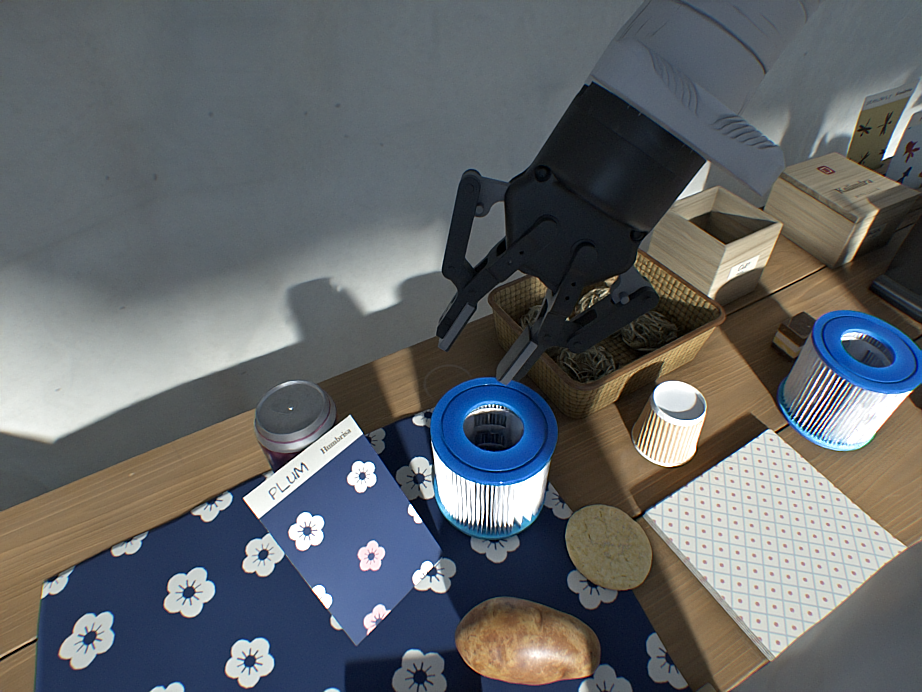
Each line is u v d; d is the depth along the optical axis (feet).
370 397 1.981
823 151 3.535
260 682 1.346
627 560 1.516
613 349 2.090
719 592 1.435
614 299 1.068
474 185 0.965
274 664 1.377
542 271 1.031
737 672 1.328
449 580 1.521
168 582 1.528
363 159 2.085
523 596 1.486
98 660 1.380
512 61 2.051
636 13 0.844
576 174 0.882
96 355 2.012
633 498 1.678
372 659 1.385
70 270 1.796
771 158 0.717
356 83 1.892
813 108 3.115
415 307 2.669
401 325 2.708
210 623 1.449
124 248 1.886
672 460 1.736
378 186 2.182
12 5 1.336
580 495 1.690
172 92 1.713
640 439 1.771
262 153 1.820
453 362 2.088
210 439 1.875
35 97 1.450
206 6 1.595
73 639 1.416
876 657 0.458
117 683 1.342
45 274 1.748
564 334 1.103
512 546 1.582
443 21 1.857
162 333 2.132
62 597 1.493
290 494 1.369
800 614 1.379
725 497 1.628
